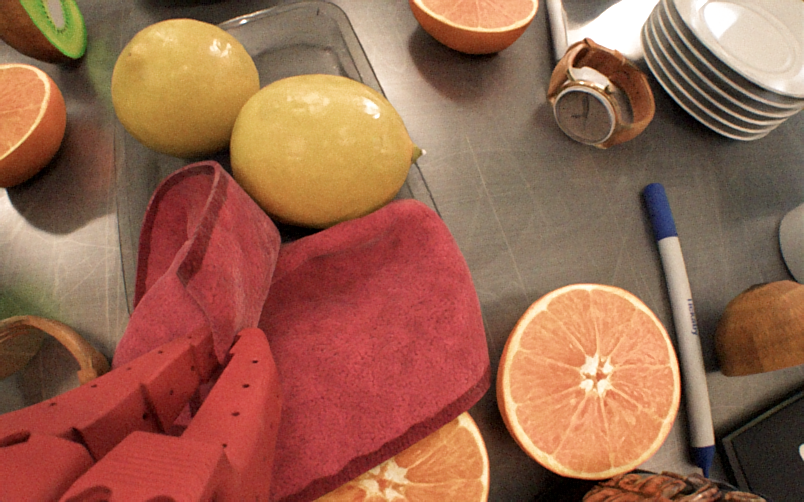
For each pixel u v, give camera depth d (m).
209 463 0.052
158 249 0.156
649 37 0.212
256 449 0.073
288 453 0.116
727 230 0.193
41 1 0.177
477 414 0.157
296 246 0.144
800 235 0.176
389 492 0.118
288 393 0.126
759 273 0.186
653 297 0.177
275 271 0.144
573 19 0.239
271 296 0.158
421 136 0.198
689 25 0.173
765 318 0.132
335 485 0.113
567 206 0.190
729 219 0.196
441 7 0.190
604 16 0.244
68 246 0.169
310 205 0.138
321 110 0.128
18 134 0.153
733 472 0.149
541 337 0.138
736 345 0.142
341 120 0.129
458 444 0.124
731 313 0.149
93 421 0.069
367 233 0.146
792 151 0.219
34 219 0.172
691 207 0.196
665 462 0.152
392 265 0.155
